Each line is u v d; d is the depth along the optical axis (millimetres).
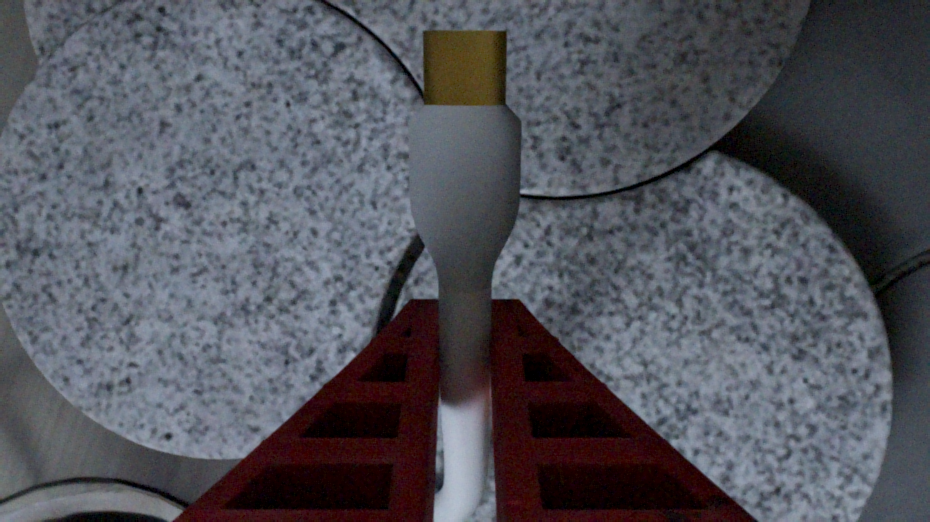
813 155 151
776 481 141
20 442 175
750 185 140
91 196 151
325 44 147
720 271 141
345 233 147
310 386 148
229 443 150
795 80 150
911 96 150
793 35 139
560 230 143
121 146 151
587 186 143
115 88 151
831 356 140
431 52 80
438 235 84
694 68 141
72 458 175
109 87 151
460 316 89
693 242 141
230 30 148
